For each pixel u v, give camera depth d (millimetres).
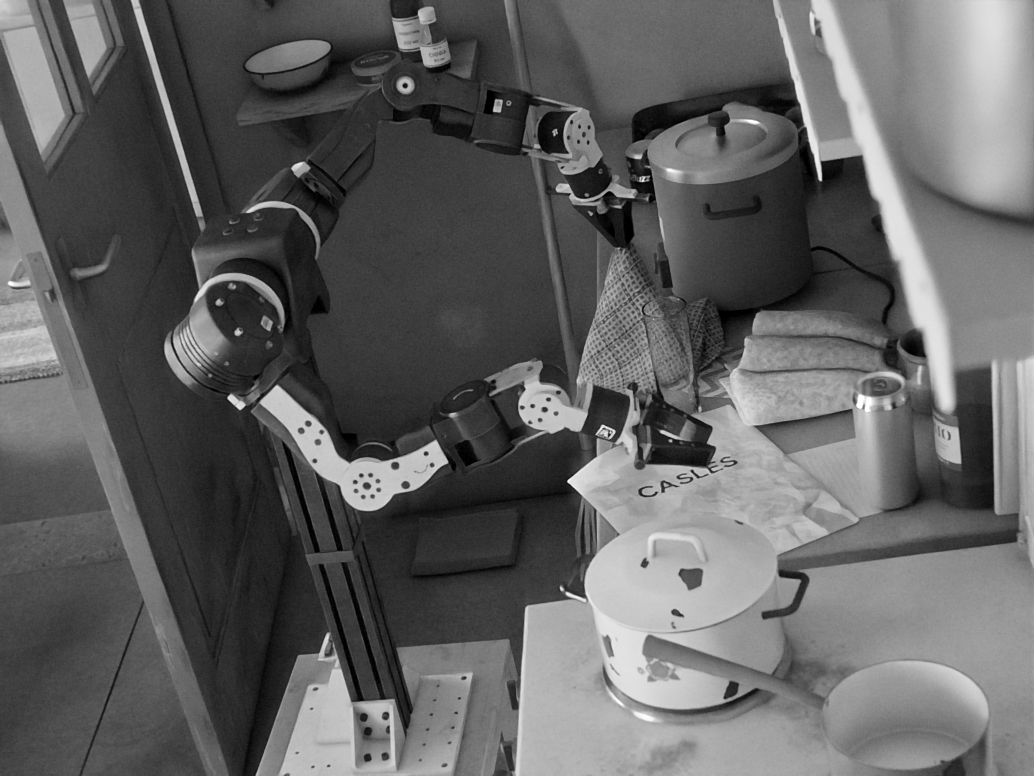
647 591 1789
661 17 3256
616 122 3359
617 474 2294
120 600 3729
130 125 3117
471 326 3583
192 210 3434
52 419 4495
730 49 3281
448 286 3541
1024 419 1828
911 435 2082
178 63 3320
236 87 3352
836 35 1105
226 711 3118
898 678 1690
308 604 3590
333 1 3264
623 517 2206
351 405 3683
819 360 2347
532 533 3660
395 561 3664
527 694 1893
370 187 3442
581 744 1809
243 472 3510
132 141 3114
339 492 2257
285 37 3301
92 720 3391
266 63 3267
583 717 1844
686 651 1700
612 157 3204
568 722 1842
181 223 3351
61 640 3642
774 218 2518
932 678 1678
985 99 792
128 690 3452
